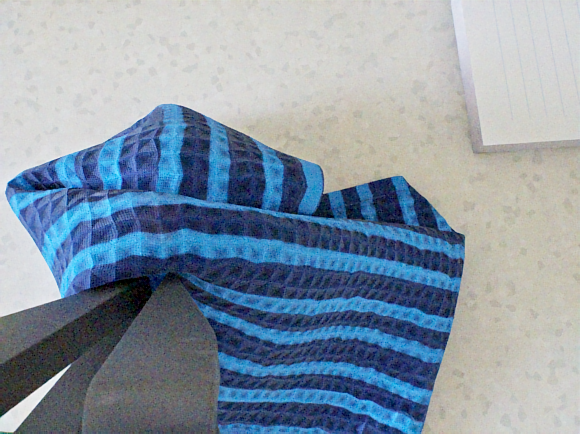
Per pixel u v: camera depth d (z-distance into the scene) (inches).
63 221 5.12
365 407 8.30
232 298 5.71
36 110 9.79
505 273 9.08
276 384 7.34
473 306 8.97
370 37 10.03
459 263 8.30
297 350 7.00
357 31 10.06
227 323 6.19
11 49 10.05
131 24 10.13
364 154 9.55
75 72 9.94
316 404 8.08
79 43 10.06
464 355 8.81
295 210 6.27
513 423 8.58
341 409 8.28
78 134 9.68
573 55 9.34
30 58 10.01
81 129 9.70
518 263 9.12
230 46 10.02
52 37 10.09
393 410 8.24
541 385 8.70
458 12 9.78
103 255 4.77
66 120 9.74
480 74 9.29
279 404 7.64
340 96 9.79
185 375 2.84
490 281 9.06
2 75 9.94
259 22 10.12
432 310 8.08
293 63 9.93
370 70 9.89
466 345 8.84
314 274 6.11
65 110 9.78
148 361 3.05
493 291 9.02
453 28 10.05
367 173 9.48
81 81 9.90
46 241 5.38
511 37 9.43
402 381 8.21
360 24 10.09
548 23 9.48
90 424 2.62
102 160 5.66
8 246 9.26
